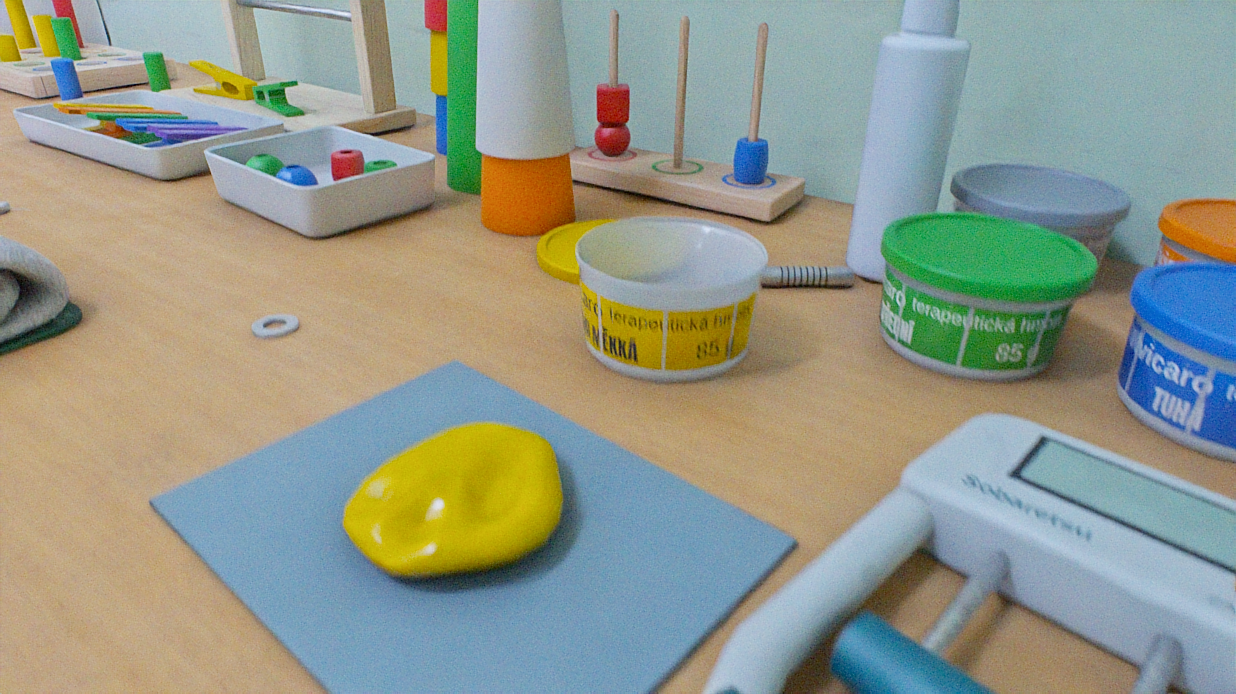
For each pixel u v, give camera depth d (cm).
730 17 65.8
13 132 80.5
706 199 61.7
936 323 39.5
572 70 77.3
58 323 43.3
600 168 66.1
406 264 52.2
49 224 57.6
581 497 31.2
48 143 74.9
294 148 66.8
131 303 46.4
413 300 47.4
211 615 26.1
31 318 41.9
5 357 40.6
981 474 28.2
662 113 73.1
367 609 26.0
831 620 23.9
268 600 26.3
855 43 60.7
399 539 26.7
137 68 101.5
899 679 21.5
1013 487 27.6
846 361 41.8
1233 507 26.8
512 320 45.3
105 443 34.3
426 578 27.3
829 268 49.6
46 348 41.5
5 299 41.1
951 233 43.0
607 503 30.9
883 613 26.6
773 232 58.7
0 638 25.1
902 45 44.3
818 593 24.1
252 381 39.0
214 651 24.8
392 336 43.3
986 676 24.5
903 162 46.7
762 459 34.1
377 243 55.4
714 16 66.6
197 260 52.2
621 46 73.0
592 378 39.8
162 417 36.1
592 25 74.0
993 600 27.2
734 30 66.0
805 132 65.7
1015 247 41.3
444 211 61.6
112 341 42.3
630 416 36.8
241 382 38.9
